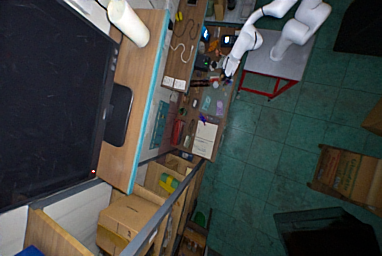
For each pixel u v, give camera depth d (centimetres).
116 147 51.3
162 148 127.9
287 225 154.3
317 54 163.3
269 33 110.3
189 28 89.7
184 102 132.7
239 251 192.7
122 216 54.1
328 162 144.7
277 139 177.1
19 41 24.3
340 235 130.8
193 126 134.7
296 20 78.9
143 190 68.8
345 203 155.9
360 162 111.9
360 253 126.3
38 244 40.6
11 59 24.0
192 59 89.1
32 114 28.3
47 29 27.2
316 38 163.6
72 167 38.9
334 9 158.1
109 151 52.4
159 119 105.6
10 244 40.8
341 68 156.4
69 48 31.3
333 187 132.2
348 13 145.0
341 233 130.5
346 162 124.3
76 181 41.1
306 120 167.1
